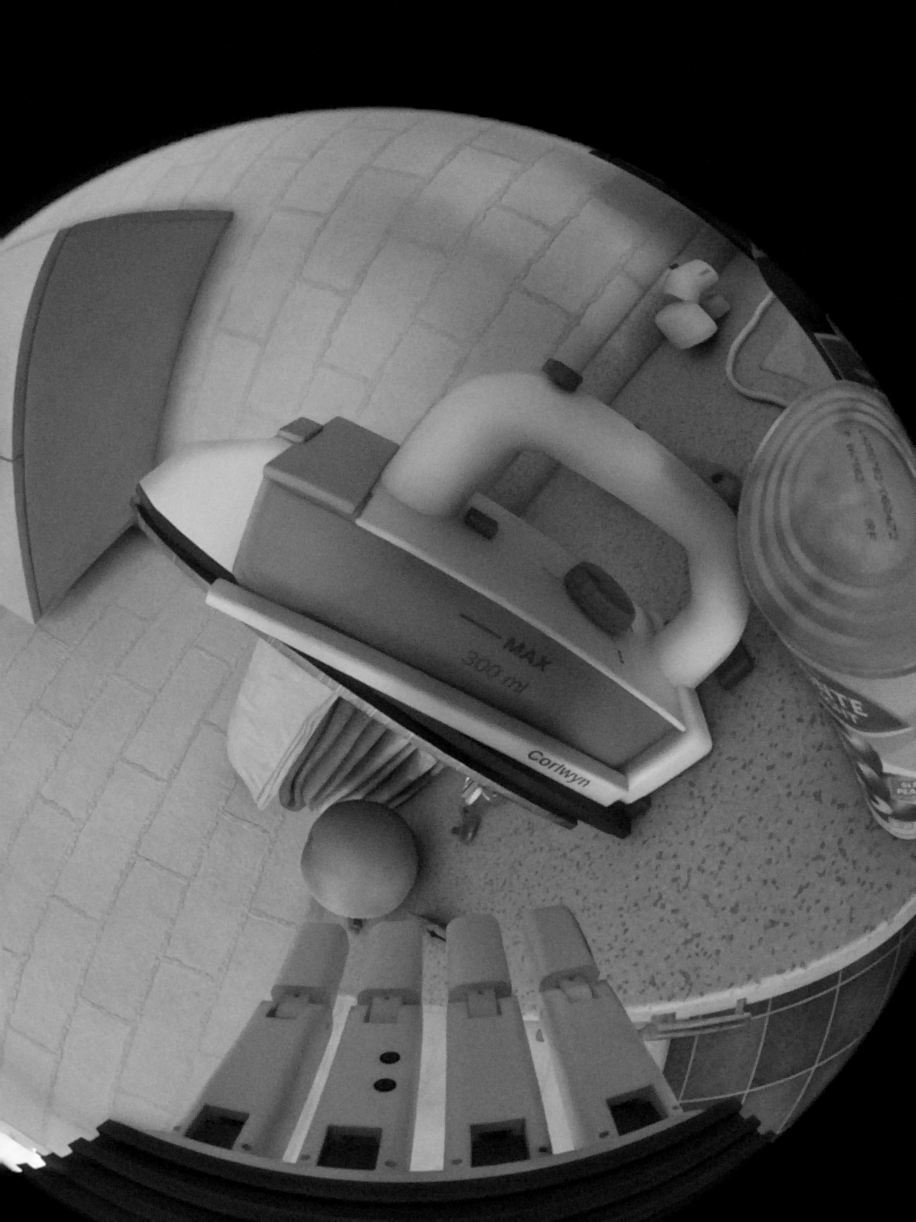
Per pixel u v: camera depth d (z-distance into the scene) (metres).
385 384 0.506
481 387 0.121
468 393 0.124
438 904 0.324
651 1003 0.125
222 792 0.632
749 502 0.069
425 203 0.272
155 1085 0.376
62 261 0.158
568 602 0.165
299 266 0.378
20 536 0.424
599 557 0.333
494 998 0.081
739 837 0.129
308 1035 0.072
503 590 0.145
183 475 0.165
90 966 0.431
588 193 0.178
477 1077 0.054
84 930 0.453
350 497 0.134
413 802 0.477
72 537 0.553
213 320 0.453
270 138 0.136
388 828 0.363
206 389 0.549
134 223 0.185
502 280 0.349
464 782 0.375
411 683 0.162
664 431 0.289
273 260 0.370
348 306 0.422
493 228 0.287
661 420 0.298
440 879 0.342
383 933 0.109
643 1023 0.687
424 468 0.141
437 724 0.173
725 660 0.162
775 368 0.141
